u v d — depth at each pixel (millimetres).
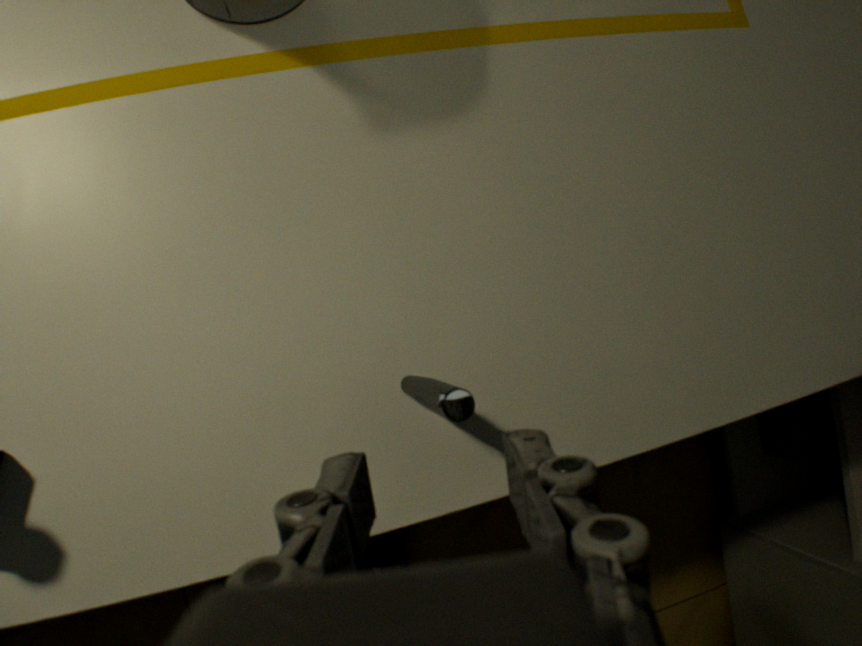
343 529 127
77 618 973
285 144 348
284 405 339
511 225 373
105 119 329
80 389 317
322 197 351
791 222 416
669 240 394
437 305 360
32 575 305
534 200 377
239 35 347
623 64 397
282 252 344
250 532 331
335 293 349
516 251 372
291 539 122
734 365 399
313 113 353
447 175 367
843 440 819
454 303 362
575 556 104
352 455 162
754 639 1042
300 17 355
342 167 354
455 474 356
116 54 332
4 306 312
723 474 1186
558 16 389
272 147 347
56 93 323
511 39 381
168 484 324
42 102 322
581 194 384
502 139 375
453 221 365
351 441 345
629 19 400
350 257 352
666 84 402
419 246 360
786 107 423
